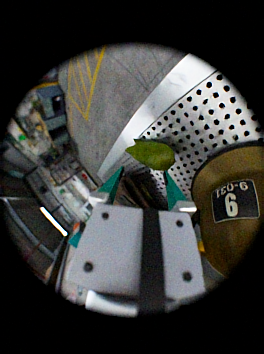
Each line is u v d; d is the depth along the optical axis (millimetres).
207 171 155
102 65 763
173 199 101
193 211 81
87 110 1611
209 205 134
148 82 702
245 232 60
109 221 64
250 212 63
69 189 4925
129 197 320
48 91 1405
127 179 314
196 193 206
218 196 116
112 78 858
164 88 124
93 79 997
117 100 1072
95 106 1398
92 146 2546
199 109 114
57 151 3920
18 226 1614
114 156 387
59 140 3149
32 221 2658
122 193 328
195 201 229
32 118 1800
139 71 654
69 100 1768
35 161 3519
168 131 179
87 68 883
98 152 2524
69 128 2971
